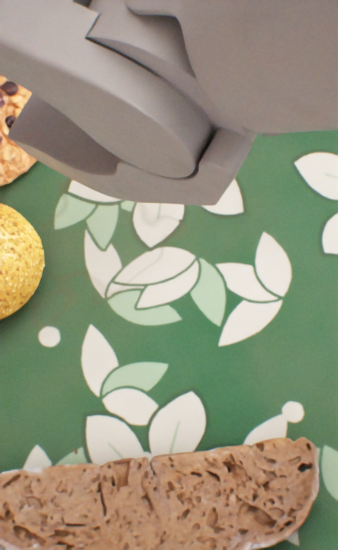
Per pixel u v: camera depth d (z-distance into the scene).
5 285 0.747
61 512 0.720
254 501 0.726
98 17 0.416
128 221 0.794
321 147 0.817
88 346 0.767
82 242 0.788
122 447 0.747
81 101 0.423
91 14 0.416
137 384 0.760
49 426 0.749
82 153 0.484
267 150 0.815
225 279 0.784
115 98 0.409
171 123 0.412
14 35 0.414
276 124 0.396
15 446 0.745
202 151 0.426
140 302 0.777
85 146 0.486
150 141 0.425
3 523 0.718
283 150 0.815
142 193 0.467
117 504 0.723
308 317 0.779
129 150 0.439
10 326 0.769
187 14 0.391
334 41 0.349
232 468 0.736
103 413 0.753
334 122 0.379
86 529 0.718
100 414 0.753
